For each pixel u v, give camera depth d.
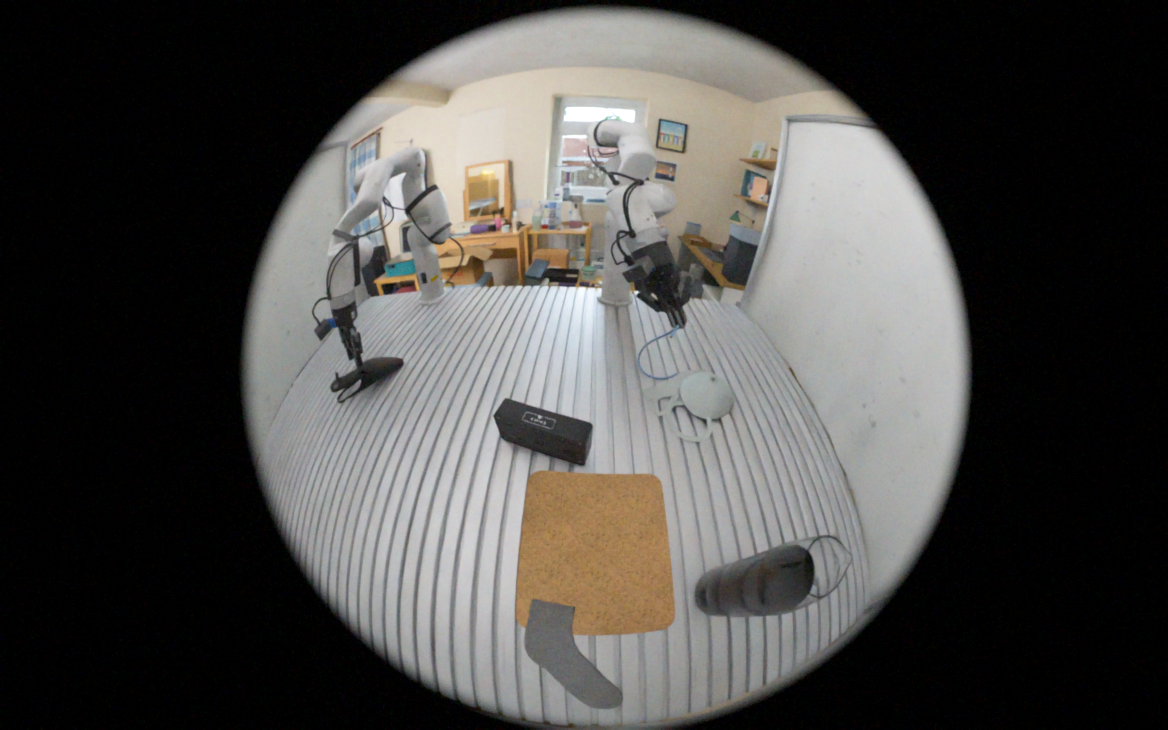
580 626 0.222
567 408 0.517
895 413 0.278
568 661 0.173
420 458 0.384
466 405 0.493
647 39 0.481
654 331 0.759
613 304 0.833
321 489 0.247
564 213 1.981
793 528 0.333
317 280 0.491
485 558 0.283
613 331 0.732
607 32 0.429
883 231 0.255
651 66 0.885
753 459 0.450
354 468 0.320
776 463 0.441
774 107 0.850
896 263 0.244
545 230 1.663
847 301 0.435
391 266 1.749
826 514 0.336
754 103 1.039
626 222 0.411
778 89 0.609
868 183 0.235
